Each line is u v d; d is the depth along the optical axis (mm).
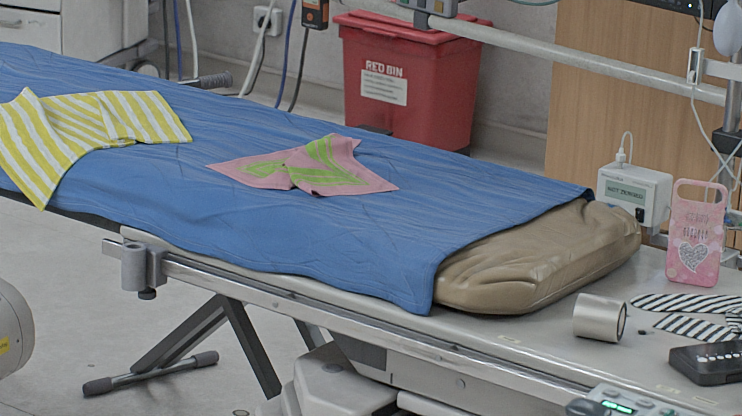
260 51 6614
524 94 6014
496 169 3102
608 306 2638
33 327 3864
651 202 3093
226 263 2915
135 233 3017
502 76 6047
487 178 3061
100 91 3413
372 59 5860
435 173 3072
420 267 2718
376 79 5873
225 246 2915
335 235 2809
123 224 3033
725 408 2473
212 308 4062
